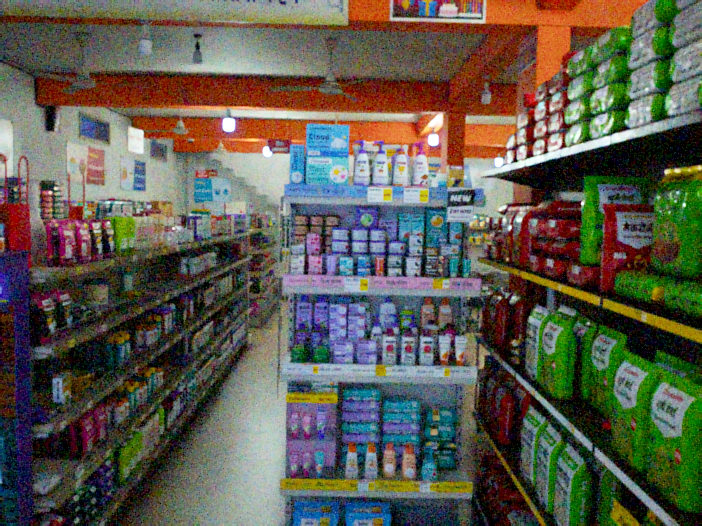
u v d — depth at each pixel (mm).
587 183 2357
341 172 3121
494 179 13466
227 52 6270
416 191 3094
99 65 6960
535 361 2897
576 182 3537
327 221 3368
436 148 13407
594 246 2345
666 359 2030
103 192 9554
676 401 1689
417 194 3095
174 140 13353
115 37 5798
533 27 4039
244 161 13398
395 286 3133
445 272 3297
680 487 1648
